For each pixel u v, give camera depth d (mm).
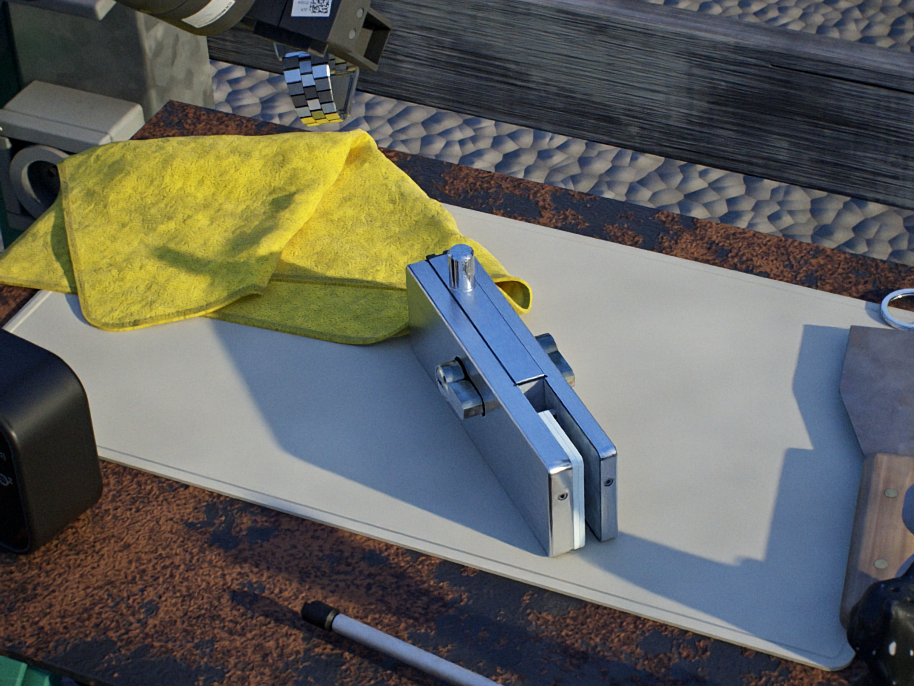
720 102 1440
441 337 1085
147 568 1031
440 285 1094
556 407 1033
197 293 1177
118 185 1249
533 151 2577
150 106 1482
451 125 2626
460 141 2599
